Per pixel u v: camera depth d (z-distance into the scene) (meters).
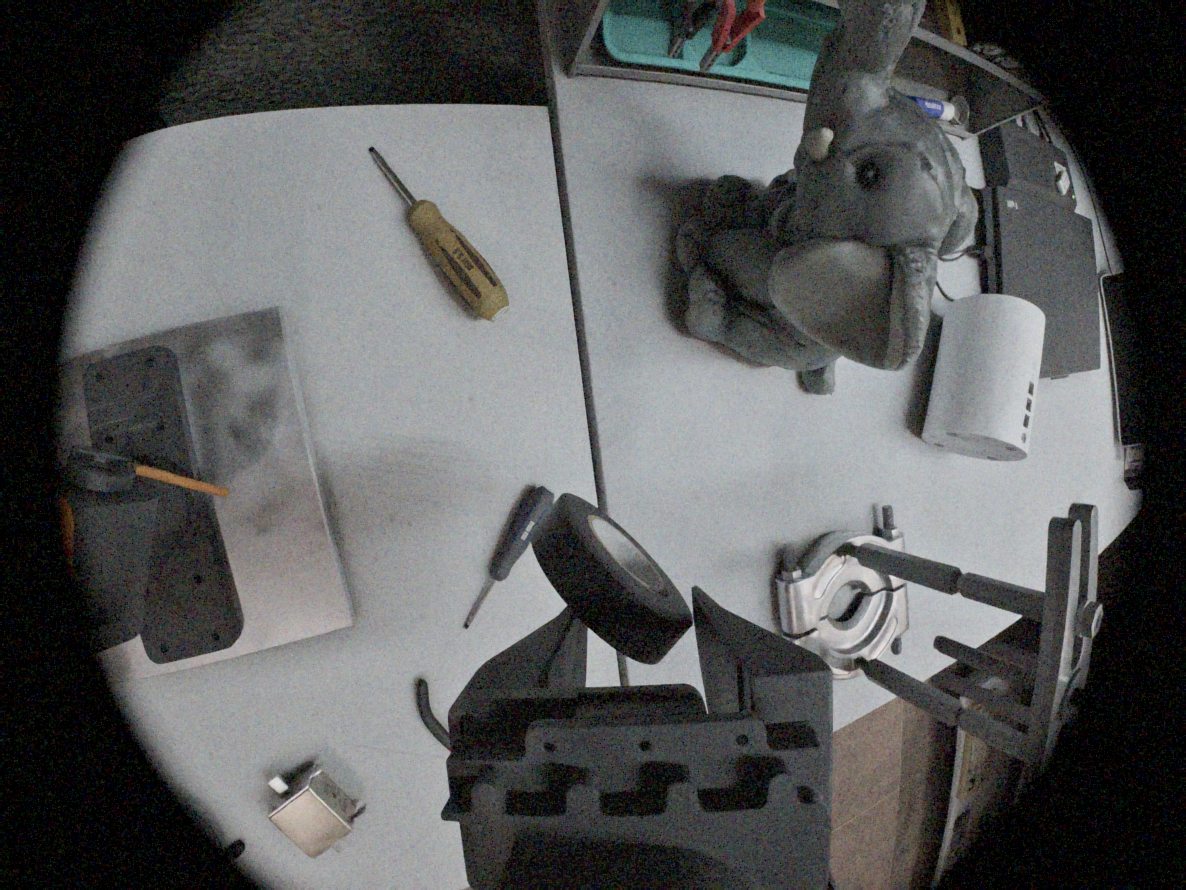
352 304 0.344
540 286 0.390
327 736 0.340
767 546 0.467
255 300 0.322
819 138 0.252
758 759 0.092
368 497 0.350
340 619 0.331
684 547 0.437
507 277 0.381
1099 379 0.711
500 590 0.383
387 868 0.354
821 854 0.085
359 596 0.349
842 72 0.236
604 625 0.159
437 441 0.366
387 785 0.355
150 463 0.271
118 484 0.189
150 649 0.279
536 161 0.387
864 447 0.507
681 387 0.433
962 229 0.308
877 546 0.441
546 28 0.389
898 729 1.556
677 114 0.428
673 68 0.412
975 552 0.581
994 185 0.573
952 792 1.492
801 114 0.476
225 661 0.317
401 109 0.351
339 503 0.344
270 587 0.315
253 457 0.311
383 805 0.354
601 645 0.412
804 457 0.480
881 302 0.296
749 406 0.457
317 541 0.326
